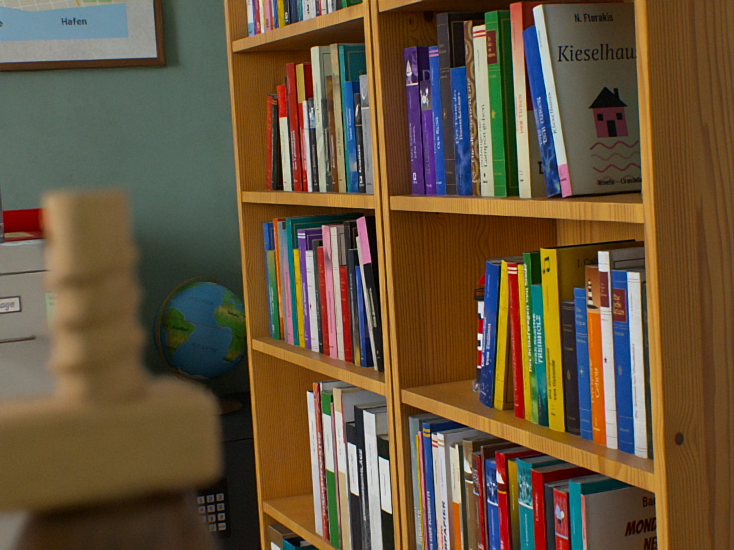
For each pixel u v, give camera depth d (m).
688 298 1.588
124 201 0.330
